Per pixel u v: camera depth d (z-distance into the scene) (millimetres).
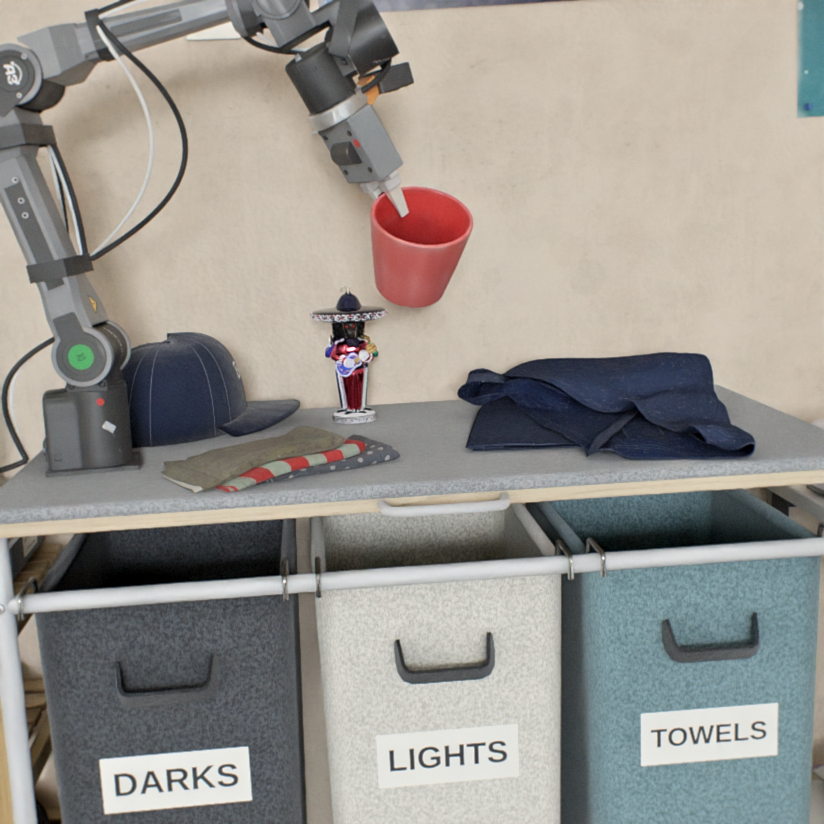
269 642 1195
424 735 1230
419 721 1227
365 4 1161
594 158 1593
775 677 1257
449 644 1214
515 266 1608
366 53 1164
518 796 1255
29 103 1175
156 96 1525
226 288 1575
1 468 1241
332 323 1448
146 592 1133
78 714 1190
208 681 1171
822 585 1732
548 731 1247
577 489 1142
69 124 1521
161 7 1166
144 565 1543
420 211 1273
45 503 1107
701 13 1574
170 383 1354
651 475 1145
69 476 1218
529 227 1600
